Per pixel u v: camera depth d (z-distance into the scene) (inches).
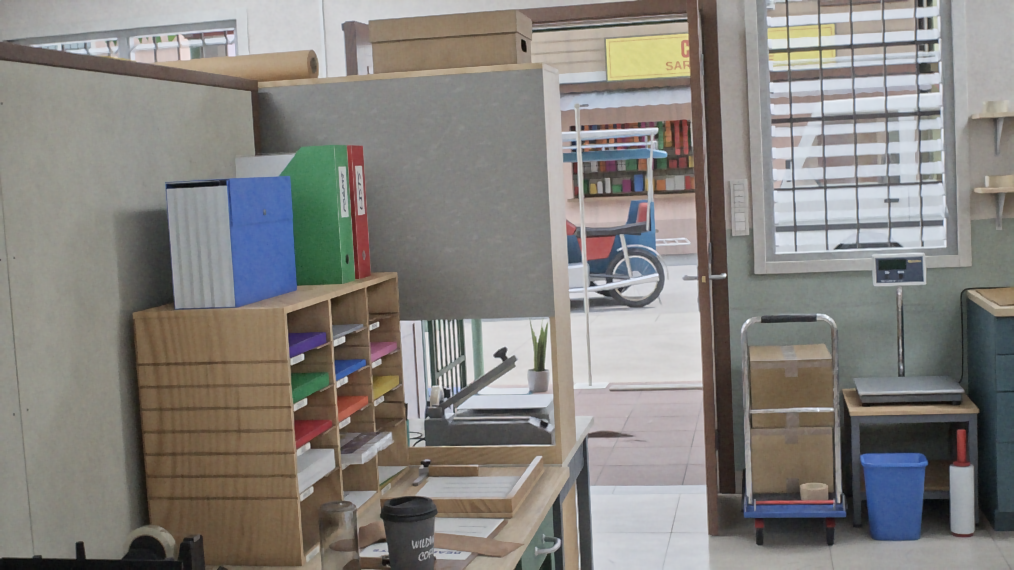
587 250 513.03
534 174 120.26
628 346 408.08
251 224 97.58
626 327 455.87
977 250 210.29
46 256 85.96
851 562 180.33
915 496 187.57
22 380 82.60
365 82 122.45
